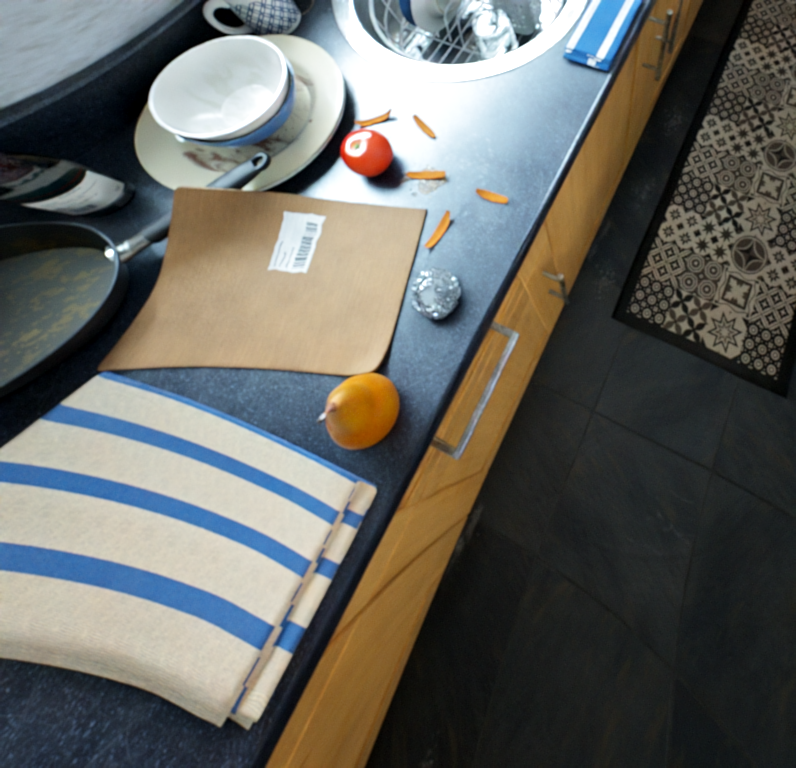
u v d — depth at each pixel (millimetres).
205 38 820
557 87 798
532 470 1340
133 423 592
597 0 864
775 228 1629
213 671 513
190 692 511
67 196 664
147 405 598
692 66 1928
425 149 751
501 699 1186
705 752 1166
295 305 646
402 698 1196
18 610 547
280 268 668
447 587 1246
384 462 571
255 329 634
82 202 678
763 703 1186
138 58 754
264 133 694
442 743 1176
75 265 678
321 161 744
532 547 1269
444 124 770
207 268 664
